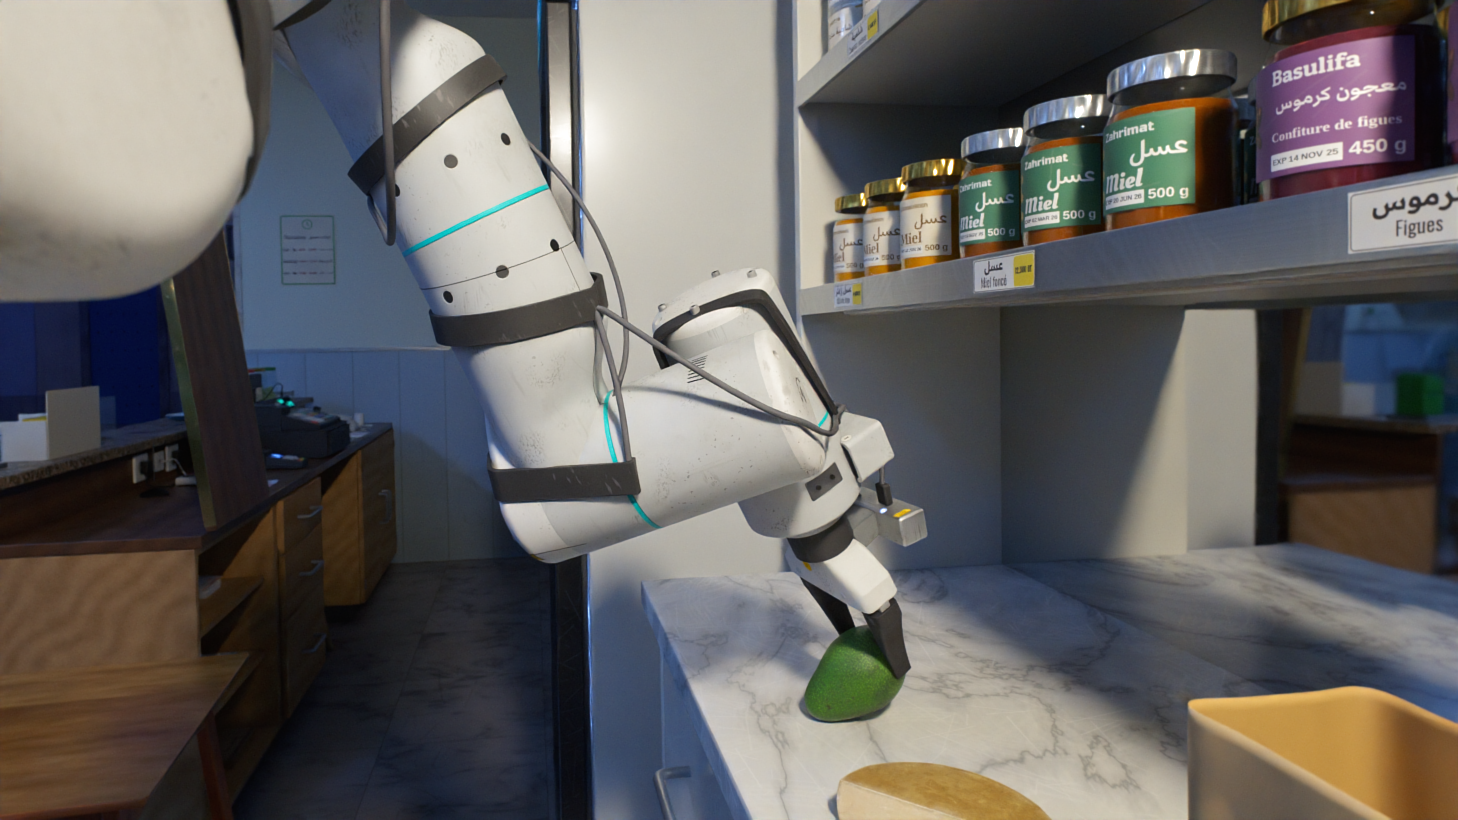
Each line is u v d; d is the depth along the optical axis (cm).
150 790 118.0
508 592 411.2
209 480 193.2
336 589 369.1
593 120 127.6
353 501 369.2
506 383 52.0
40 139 11.5
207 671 160.9
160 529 198.2
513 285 50.4
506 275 50.3
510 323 50.5
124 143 13.4
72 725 138.8
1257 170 45.8
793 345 59.5
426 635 352.8
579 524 54.4
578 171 128.3
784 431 49.9
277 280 457.5
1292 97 43.0
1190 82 58.2
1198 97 57.8
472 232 49.5
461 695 292.3
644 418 52.7
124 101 13.4
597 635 129.6
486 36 469.8
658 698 131.1
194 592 190.8
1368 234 36.8
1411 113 40.2
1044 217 64.1
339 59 47.7
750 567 132.7
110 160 13.0
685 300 62.6
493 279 50.1
